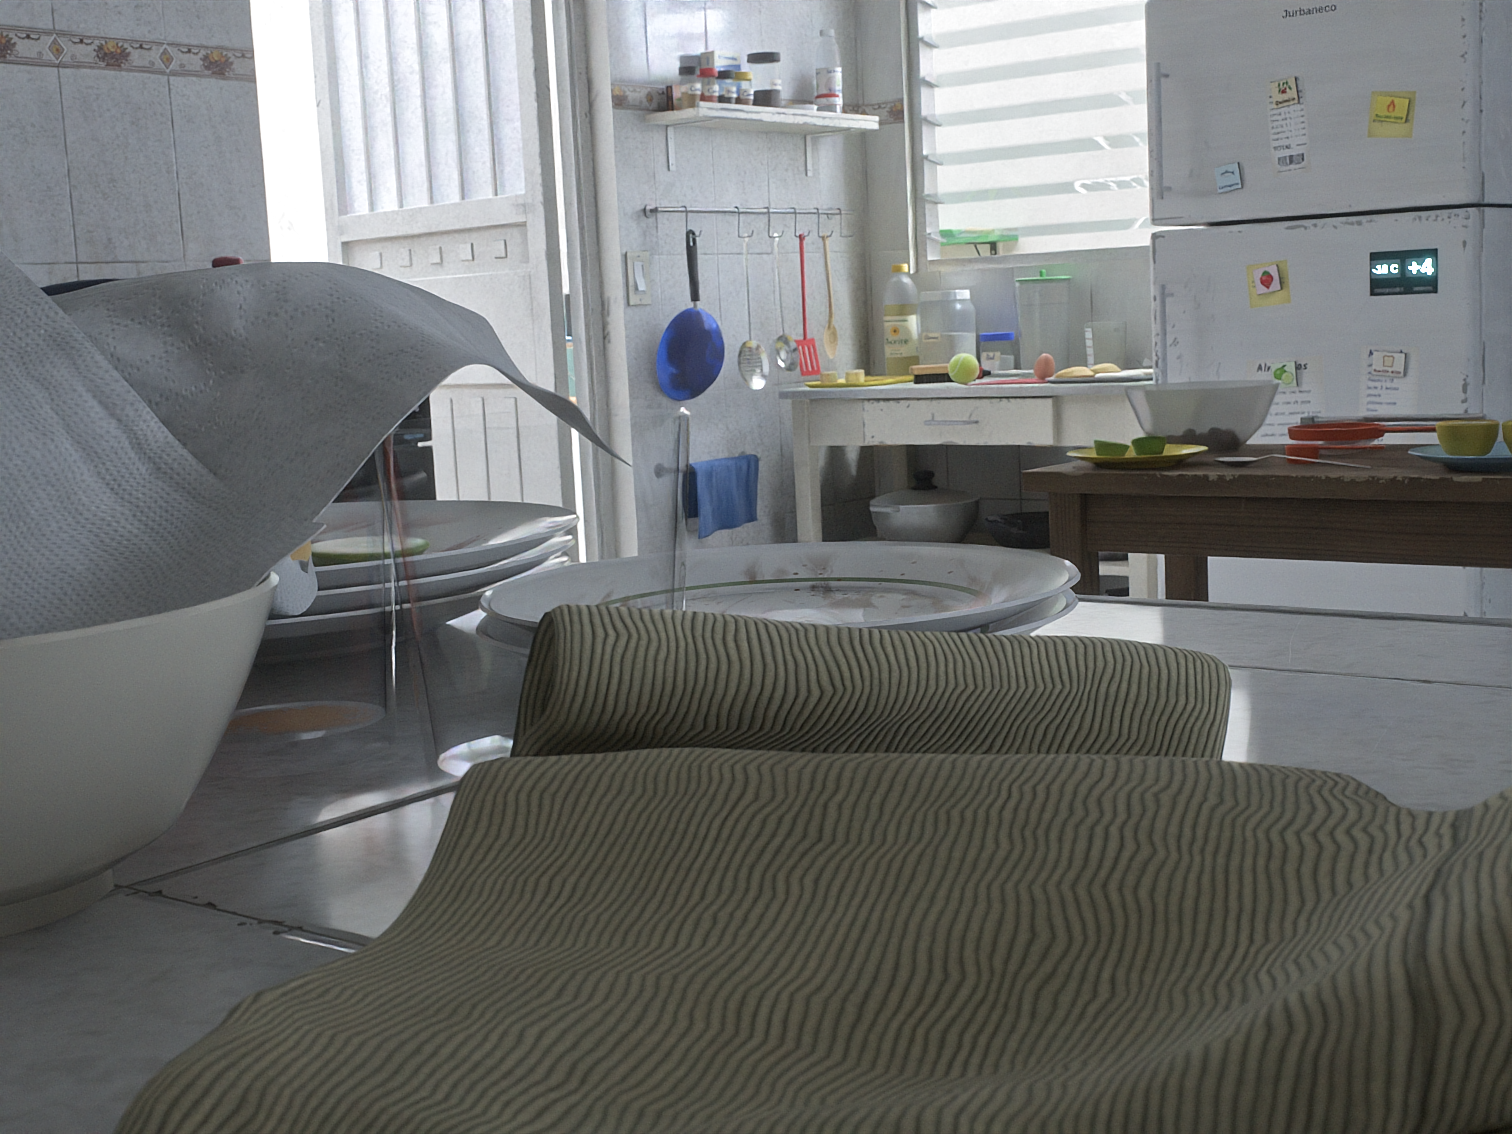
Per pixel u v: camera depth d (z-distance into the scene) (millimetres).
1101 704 411
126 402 464
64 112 2993
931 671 392
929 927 290
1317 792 323
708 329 4099
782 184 4441
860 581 671
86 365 467
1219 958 275
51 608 417
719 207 4264
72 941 370
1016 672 400
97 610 416
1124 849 300
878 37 4610
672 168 4128
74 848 366
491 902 319
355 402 447
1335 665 572
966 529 4343
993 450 4563
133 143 3092
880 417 4185
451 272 4299
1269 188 3367
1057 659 405
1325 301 3331
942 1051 269
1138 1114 228
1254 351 3422
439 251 4312
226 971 347
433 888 328
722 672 377
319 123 4560
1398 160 3224
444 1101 247
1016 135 5874
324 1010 272
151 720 363
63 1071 304
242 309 472
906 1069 266
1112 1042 262
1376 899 268
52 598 419
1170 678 415
